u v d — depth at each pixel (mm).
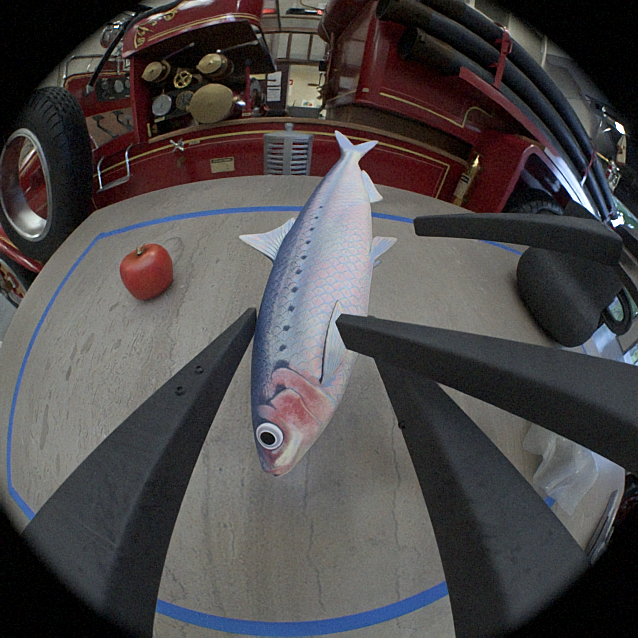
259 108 914
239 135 603
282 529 94
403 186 866
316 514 103
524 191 647
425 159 733
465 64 203
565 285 165
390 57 320
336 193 104
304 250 94
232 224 288
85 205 447
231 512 96
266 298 94
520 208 670
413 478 120
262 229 283
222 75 377
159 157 571
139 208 337
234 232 274
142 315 176
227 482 109
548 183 628
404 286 241
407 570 71
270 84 1897
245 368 161
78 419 98
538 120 257
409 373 56
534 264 220
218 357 56
